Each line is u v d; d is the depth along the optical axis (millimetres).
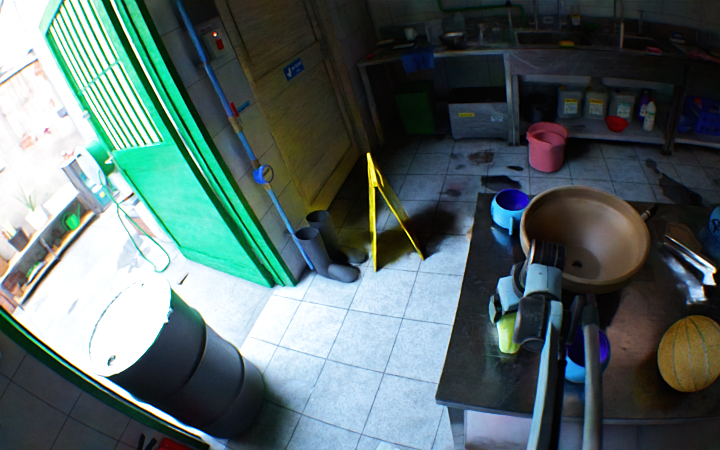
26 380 621
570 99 2188
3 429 501
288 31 1844
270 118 1814
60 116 3197
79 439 752
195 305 2068
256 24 1588
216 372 1191
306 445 1257
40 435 619
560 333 318
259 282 2013
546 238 700
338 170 2542
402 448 1162
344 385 1436
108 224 3565
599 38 1918
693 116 1723
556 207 698
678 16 1534
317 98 2227
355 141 2766
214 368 1185
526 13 2167
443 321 1547
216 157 1364
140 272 2547
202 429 1243
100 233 3460
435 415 1229
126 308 1109
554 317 318
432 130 2824
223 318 1922
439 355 1425
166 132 1271
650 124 1888
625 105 1995
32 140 3039
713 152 1730
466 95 2504
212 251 2067
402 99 2671
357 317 1697
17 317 2724
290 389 1480
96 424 829
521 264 479
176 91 1137
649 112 1838
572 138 2314
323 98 2296
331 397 1405
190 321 1136
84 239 3528
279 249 1821
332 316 1741
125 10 887
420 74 2937
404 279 1796
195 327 1153
